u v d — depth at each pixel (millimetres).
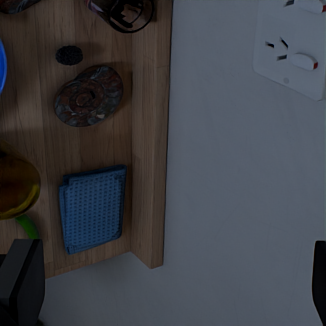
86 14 724
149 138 799
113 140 825
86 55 749
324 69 518
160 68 747
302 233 655
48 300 1365
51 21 708
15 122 747
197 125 746
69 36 727
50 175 805
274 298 726
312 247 649
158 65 744
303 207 643
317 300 196
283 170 650
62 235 860
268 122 647
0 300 165
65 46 722
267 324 751
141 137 814
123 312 1071
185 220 829
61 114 754
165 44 735
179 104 763
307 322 691
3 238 817
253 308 764
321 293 191
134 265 986
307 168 622
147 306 992
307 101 596
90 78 749
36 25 702
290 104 615
